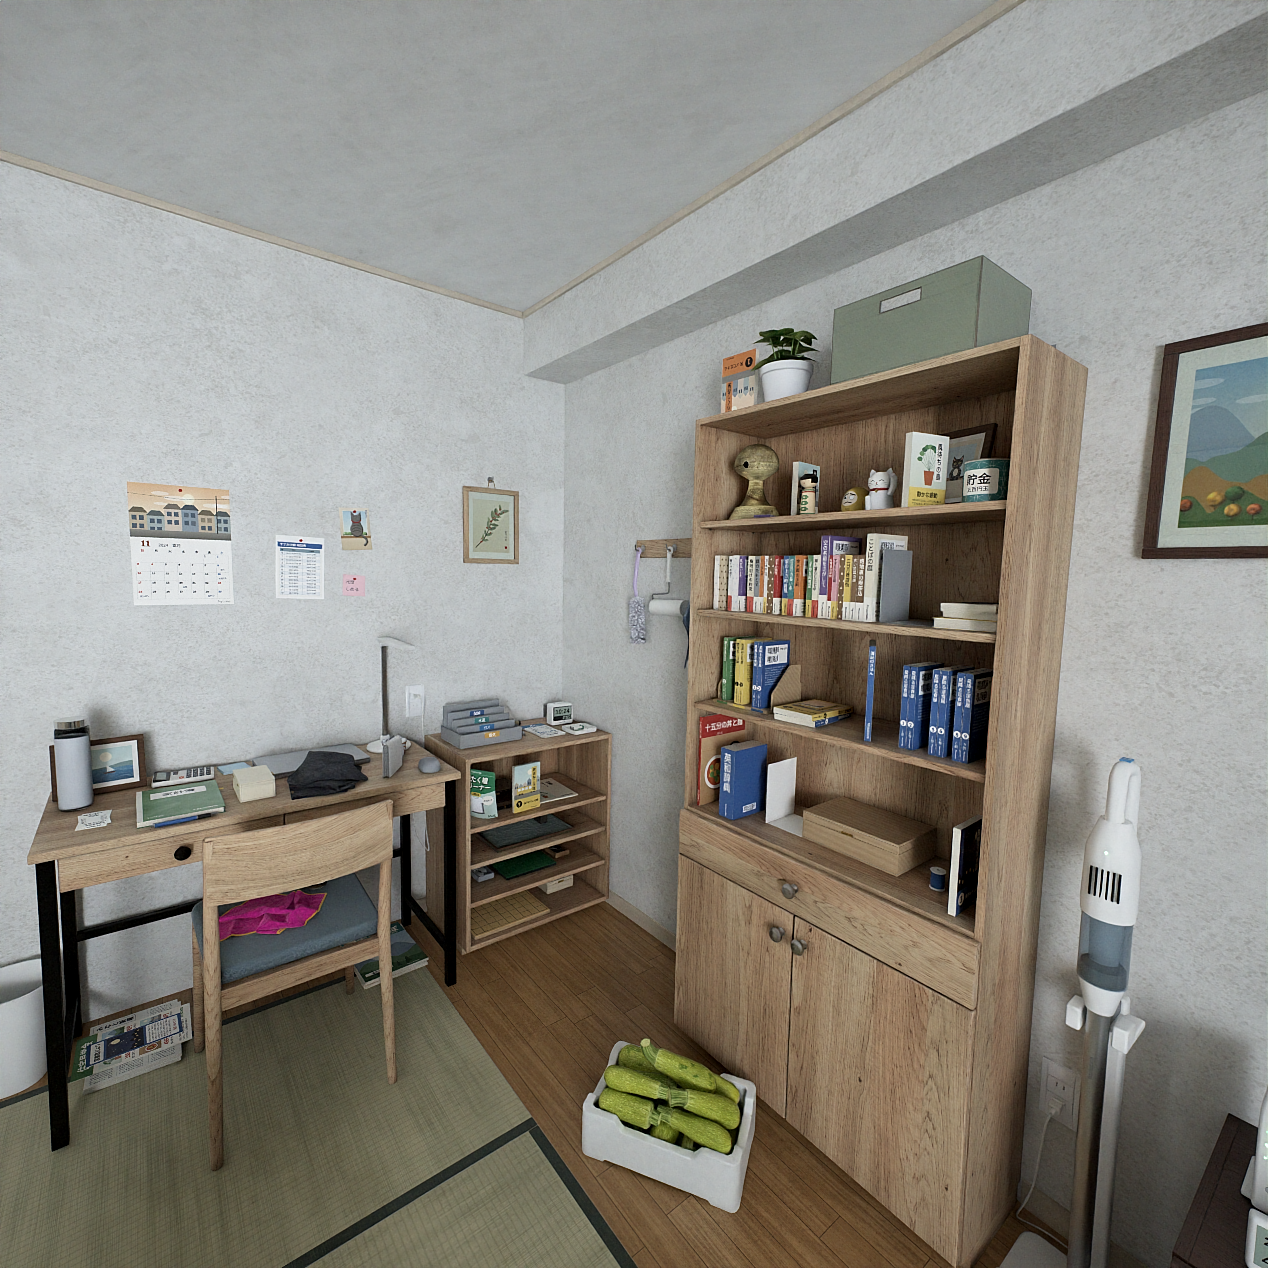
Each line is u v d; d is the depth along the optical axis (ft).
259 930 5.276
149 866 5.043
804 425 5.470
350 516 7.253
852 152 4.560
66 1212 4.430
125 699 6.157
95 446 5.862
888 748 4.342
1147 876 3.928
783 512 5.924
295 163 5.369
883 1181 4.365
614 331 6.839
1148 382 3.819
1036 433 3.651
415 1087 5.473
